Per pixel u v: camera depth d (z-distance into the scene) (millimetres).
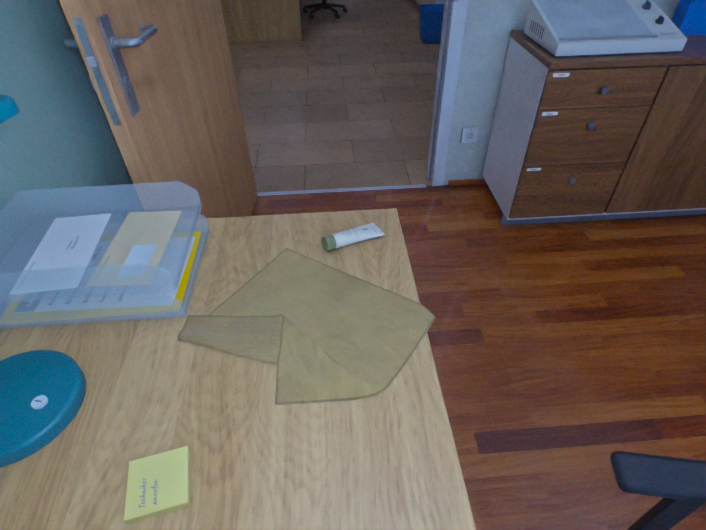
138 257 814
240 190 2081
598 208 2093
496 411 1456
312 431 634
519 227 2194
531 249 2067
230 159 1925
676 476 649
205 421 647
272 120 3158
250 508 558
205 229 992
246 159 2192
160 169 1256
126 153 1126
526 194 2008
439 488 574
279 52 4322
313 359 717
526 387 1522
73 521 550
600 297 1834
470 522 544
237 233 980
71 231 875
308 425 641
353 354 732
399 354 730
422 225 2215
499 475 1304
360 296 830
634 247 2070
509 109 2020
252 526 543
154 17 1223
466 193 2427
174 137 1350
